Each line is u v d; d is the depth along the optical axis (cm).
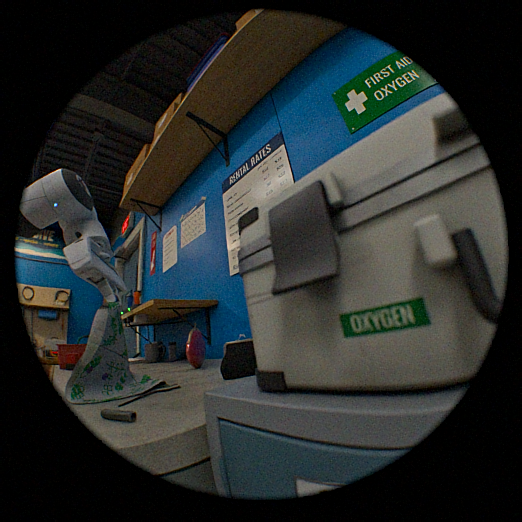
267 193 83.4
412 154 12.1
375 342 12.3
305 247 14.4
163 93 189.7
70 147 213.8
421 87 48.0
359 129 60.7
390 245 12.4
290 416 13.5
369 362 12.3
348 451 10.5
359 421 10.5
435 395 9.8
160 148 115.1
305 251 14.4
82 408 24.8
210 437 18.8
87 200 41.6
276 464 13.4
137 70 162.2
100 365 34.1
